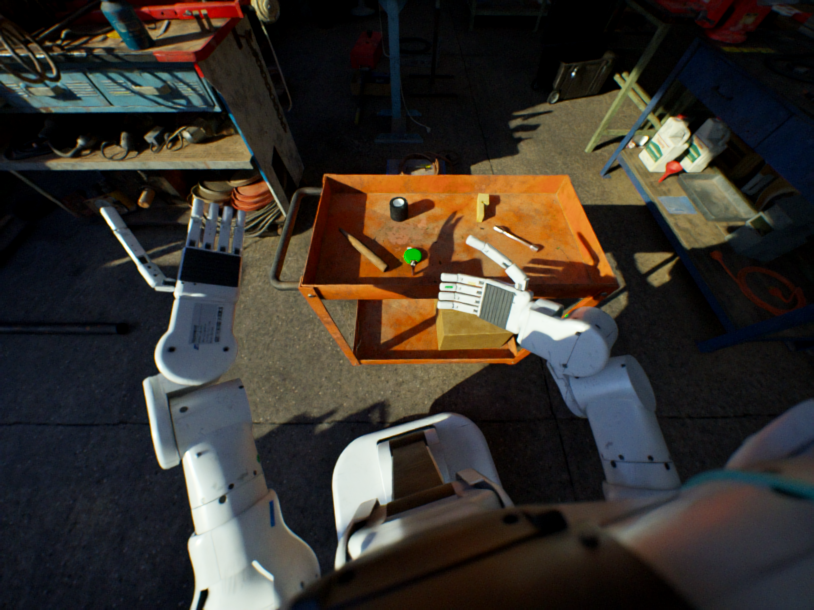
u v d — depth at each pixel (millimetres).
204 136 1324
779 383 1328
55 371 1322
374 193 855
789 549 68
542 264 724
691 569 69
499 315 474
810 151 1014
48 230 1781
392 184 826
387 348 1258
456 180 816
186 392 358
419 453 694
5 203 1906
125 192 1575
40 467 1123
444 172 1917
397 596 81
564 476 1130
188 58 909
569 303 1543
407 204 762
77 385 1290
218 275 408
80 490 1086
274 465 1139
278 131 1547
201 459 305
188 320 331
